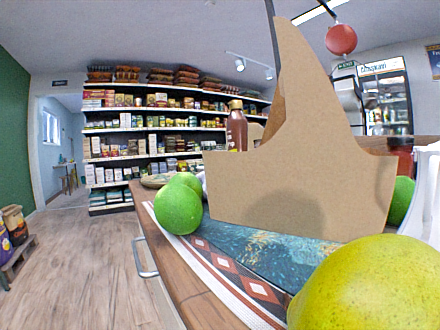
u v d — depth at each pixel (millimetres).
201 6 1375
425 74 1123
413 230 79
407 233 85
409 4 671
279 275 110
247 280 112
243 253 145
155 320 709
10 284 622
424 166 77
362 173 121
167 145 2675
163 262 138
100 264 1153
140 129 2472
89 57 1979
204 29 1795
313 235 153
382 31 1245
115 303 786
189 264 135
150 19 1491
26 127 1912
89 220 2029
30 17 837
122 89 2492
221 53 2436
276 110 256
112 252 1354
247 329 70
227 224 209
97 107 2143
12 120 1497
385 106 1678
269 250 145
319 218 148
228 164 201
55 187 3105
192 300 95
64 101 3531
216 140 3750
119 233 1740
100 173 2192
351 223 130
